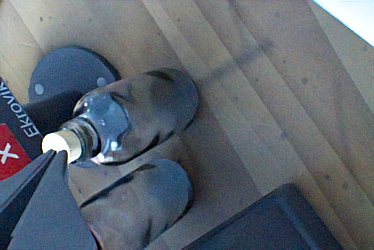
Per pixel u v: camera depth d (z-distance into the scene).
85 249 0.139
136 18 0.323
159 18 0.316
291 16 0.279
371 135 0.276
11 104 0.278
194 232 0.343
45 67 0.357
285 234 0.260
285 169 0.303
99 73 0.338
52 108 0.322
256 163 0.310
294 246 0.259
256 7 0.287
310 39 0.278
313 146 0.292
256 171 0.311
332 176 0.291
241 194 0.320
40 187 0.176
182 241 0.349
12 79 0.383
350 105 0.277
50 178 0.183
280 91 0.292
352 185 0.287
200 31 0.305
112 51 0.337
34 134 0.277
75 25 0.345
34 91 0.367
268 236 0.249
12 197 0.169
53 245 0.141
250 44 0.294
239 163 0.315
